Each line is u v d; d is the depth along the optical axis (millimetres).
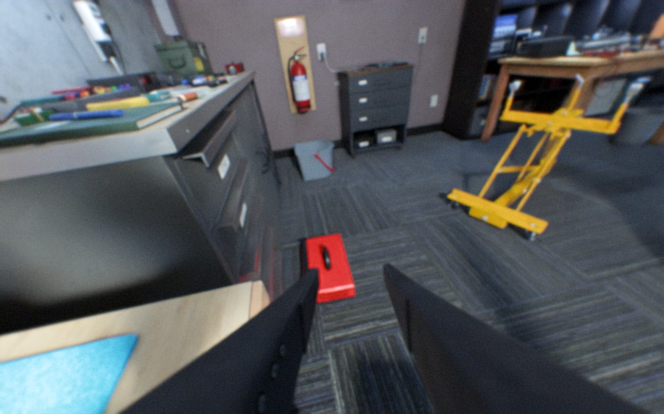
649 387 702
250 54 2021
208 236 402
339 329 947
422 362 67
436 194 1675
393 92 2033
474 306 965
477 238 1279
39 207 316
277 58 2074
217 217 465
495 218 1285
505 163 1945
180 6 1774
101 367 198
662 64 1519
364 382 789
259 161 1121
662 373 725
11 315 410
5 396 187
